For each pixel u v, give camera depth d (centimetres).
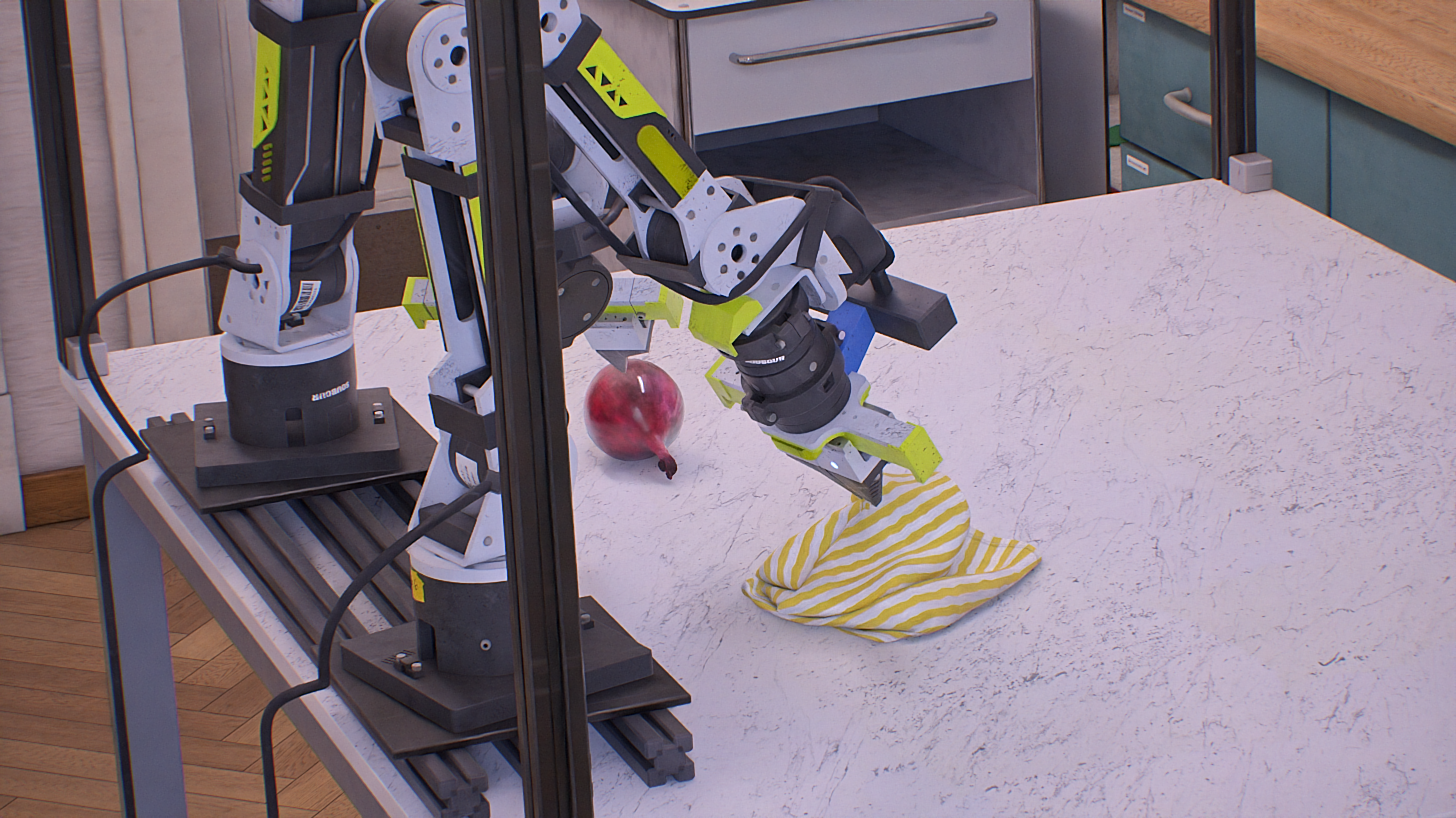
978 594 276.0
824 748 257.0
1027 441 307.9
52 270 334.5
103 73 549.7
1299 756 252.2
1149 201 364.8
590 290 272.2
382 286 611.8
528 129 211.8
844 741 257.8
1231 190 366.8
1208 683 263.5
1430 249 393.7
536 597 219.2
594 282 272.0
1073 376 321.3
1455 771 249.0
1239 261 347.0
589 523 296.3
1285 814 244.5
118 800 476.6
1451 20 412.4
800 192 266.3
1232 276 343.2
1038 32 463.3
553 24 249.5
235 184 599.8
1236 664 266.1
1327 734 255.1
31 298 556.0
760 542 291.0
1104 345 328.0
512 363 215.0
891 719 260.7
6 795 479.5
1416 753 251.7
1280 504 292.9
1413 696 259.9
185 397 327.4
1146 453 304.1
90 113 551.9
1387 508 291.0
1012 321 334.9
